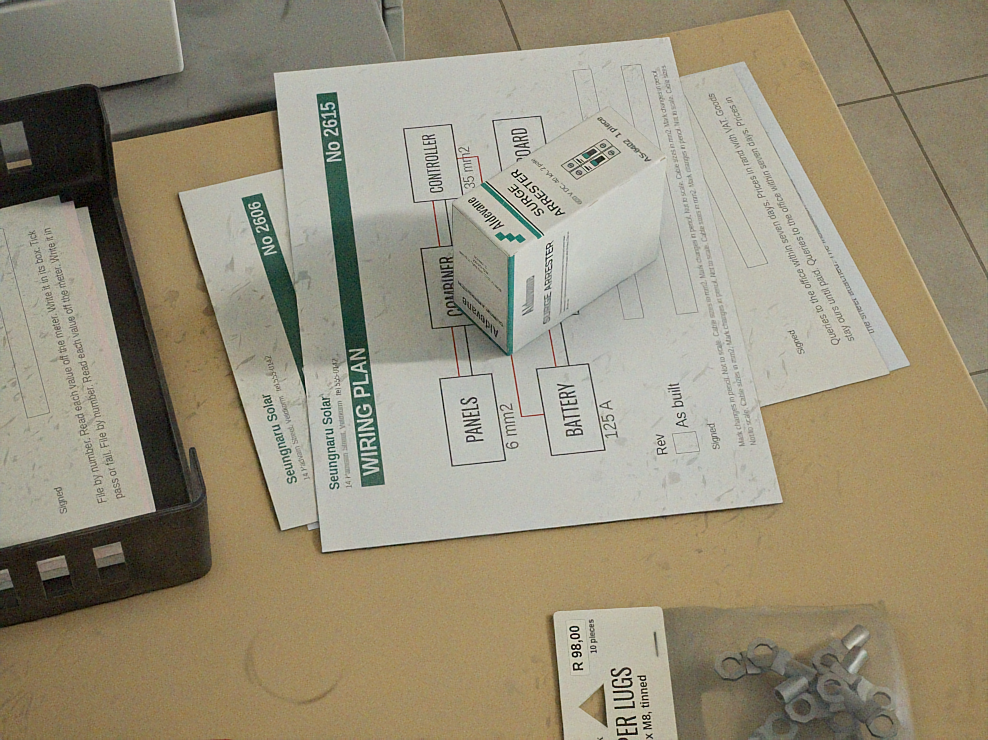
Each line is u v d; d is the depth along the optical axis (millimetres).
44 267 1126
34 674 999
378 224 1148
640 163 1071
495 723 985
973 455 1069
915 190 2141
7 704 990
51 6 1161
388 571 1030
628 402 1083
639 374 1093
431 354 1100
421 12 2277
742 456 1066
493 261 1054
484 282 1075
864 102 2207
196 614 1017
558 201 1057
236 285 1125
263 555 1035
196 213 1152
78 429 1068
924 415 1082
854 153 1180
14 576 977
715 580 1028
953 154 2168
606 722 986
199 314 1116
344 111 1193
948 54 2245
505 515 1046
